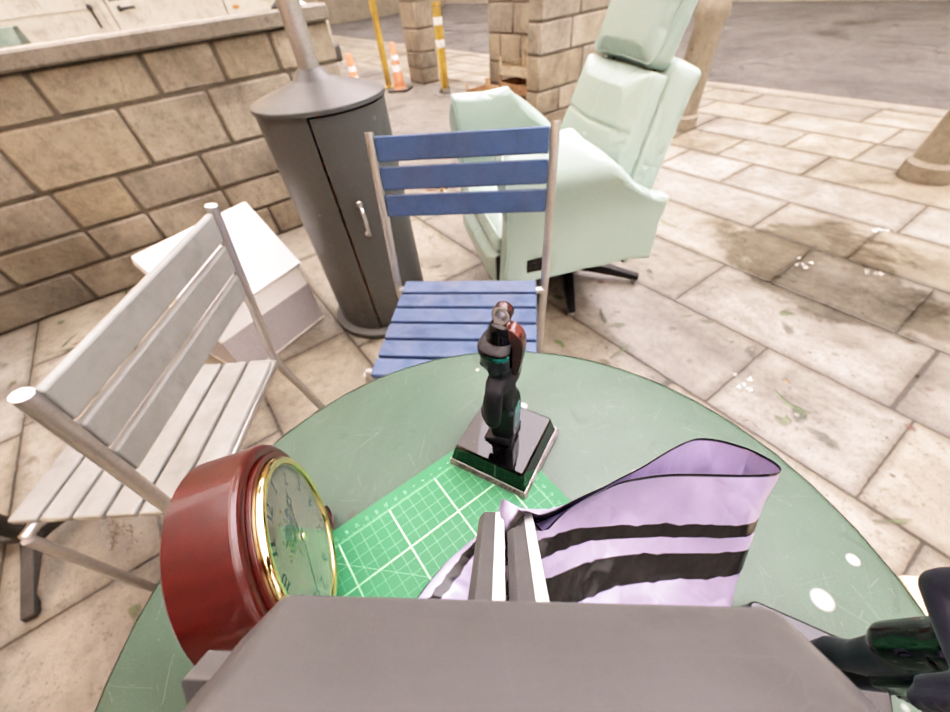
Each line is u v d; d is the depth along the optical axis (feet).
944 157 6.494
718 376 4.278
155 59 5.275
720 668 0.174
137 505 2.191
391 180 2.946
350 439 1.278
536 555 0.330
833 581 0.893
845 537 0.953
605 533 0.533
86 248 5.991
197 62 5.530
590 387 1.343
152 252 3.960
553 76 9.163
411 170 2.884
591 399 1.307
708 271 5.605
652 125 3.854
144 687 0.865
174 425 2.571
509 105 4.807
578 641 0.191
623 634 0.194
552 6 8.134
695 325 4.861
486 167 2.809
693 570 0.573
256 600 0.582
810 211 6.506
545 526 0.434
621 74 3.874
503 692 0.167
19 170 5.150
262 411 4.490
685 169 8.076
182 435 2.539
